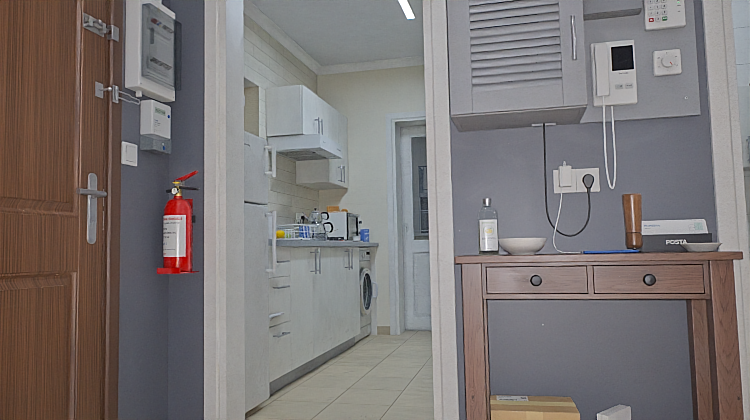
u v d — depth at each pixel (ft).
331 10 15.112
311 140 15.342
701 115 6.384
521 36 6.031
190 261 7.519
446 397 6.789
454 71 6.160
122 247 6.953
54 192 5.973
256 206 10.039
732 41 6.360
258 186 10.144
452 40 6.188
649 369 6.335
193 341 7.685
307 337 12.609
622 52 6.495
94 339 6.440
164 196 7.821
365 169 19.233
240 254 8.050
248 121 15.282
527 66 6.010
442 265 6.906
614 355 6.430
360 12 15.276
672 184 6.407
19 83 5.601
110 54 6.829
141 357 7.220
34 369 5.643
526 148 6.814
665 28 6.454
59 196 6.036
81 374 6.231
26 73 5.687
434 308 6.946
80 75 6.398
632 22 6.575
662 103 6.440
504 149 6.875
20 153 5.581
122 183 6.998
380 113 19.240
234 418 7.705
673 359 6.285
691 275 5.429
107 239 6.662
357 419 9.356
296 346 11.978
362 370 13.168
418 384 11.690
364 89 19.433
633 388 6.361
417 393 10.961
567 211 6.655
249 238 9.728
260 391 9.909
